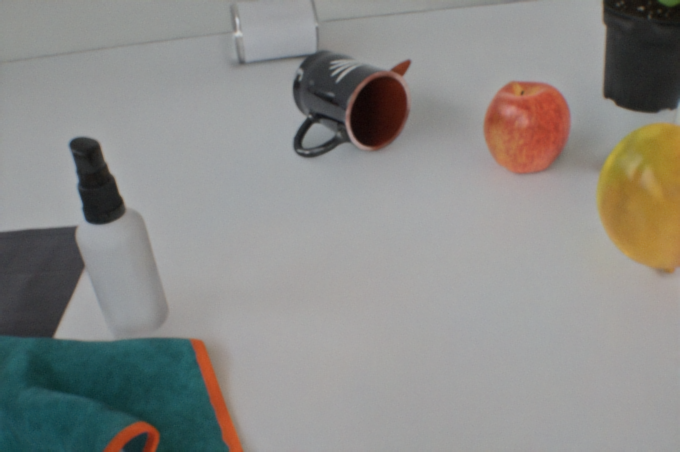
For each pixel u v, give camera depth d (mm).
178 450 312
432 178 538
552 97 493
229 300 414
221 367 363
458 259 439
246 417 331
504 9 988
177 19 925
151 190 546
